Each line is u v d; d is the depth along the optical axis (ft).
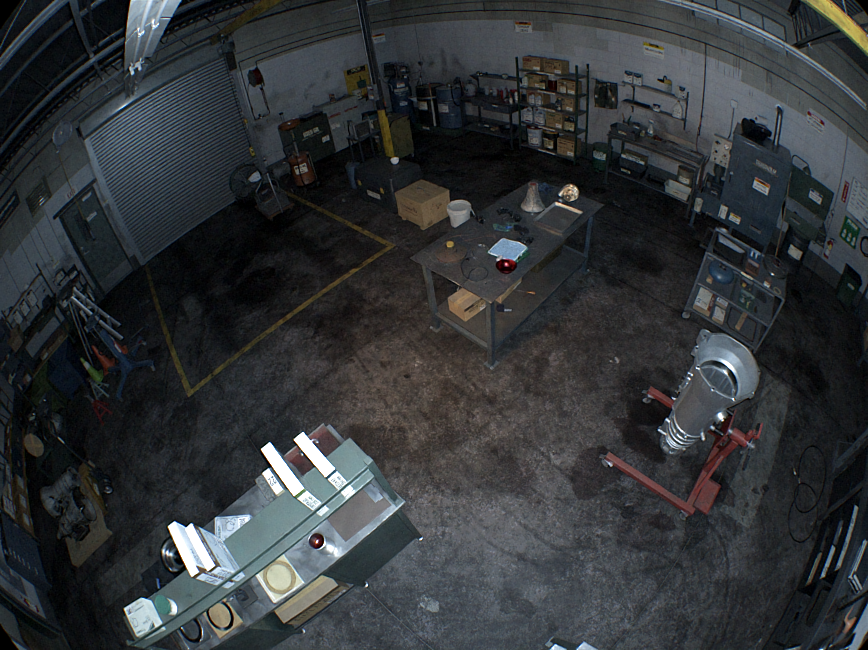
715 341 6.164
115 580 6.391
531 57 16.951
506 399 10.349
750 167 10.645
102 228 15.958
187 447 10.106
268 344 12.792
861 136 4.998
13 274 10.448
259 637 5.051
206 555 3.379
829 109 6.263
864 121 4.174
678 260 13.404
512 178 18.882
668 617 5.495
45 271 12.924
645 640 5.255
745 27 5.442
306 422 10.503
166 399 11.521
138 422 10.868
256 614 4.452
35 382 10.561
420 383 11.040
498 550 7.610
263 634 5.098
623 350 10.905
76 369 11.856
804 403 8.090
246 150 20.923
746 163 10.704
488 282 9.365
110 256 17.215
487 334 10.243
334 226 17.541
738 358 5.935
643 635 5.371
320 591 6.202
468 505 8.469
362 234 16.697
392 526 6.412
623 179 18.215
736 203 12.195
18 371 11.724
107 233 16.406
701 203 13.528
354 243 16.287
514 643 5.970
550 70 16.747
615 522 7.564
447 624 6.489
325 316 13.388
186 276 16.854
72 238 14.221
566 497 8.244
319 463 4.229
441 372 11.219
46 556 5.708
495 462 9.150
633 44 13.211
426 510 8.491
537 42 16.991
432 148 22.865
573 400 10.033
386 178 16.174
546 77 18.032
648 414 9.339
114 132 13.256
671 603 5.734
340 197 19.597
